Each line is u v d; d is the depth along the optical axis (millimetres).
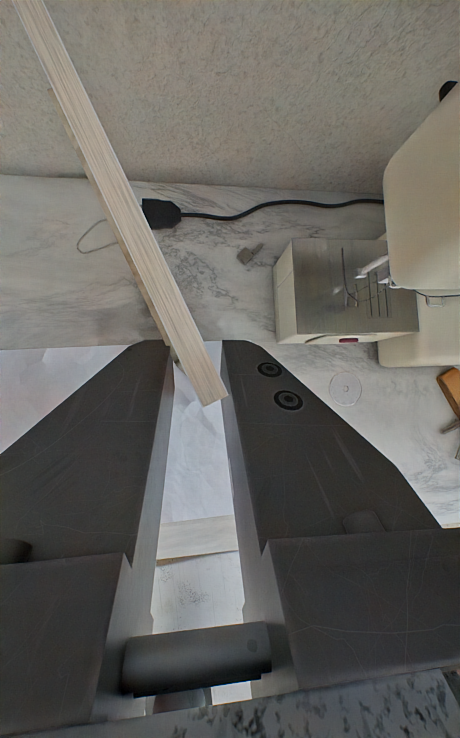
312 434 60
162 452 69
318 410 67
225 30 191
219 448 295
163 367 79
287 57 208
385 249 259
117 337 292
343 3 179
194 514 286
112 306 294
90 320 290
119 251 300
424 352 258
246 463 52
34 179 295
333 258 252
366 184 351
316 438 59
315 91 234
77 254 294
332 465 53
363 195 344
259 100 240
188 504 286
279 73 219
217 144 283
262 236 322
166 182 333
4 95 227
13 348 278
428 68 220
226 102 240
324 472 51
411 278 145
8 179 291
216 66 212
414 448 325
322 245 252
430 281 142
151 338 296
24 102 233
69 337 286
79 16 180
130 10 179
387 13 185
